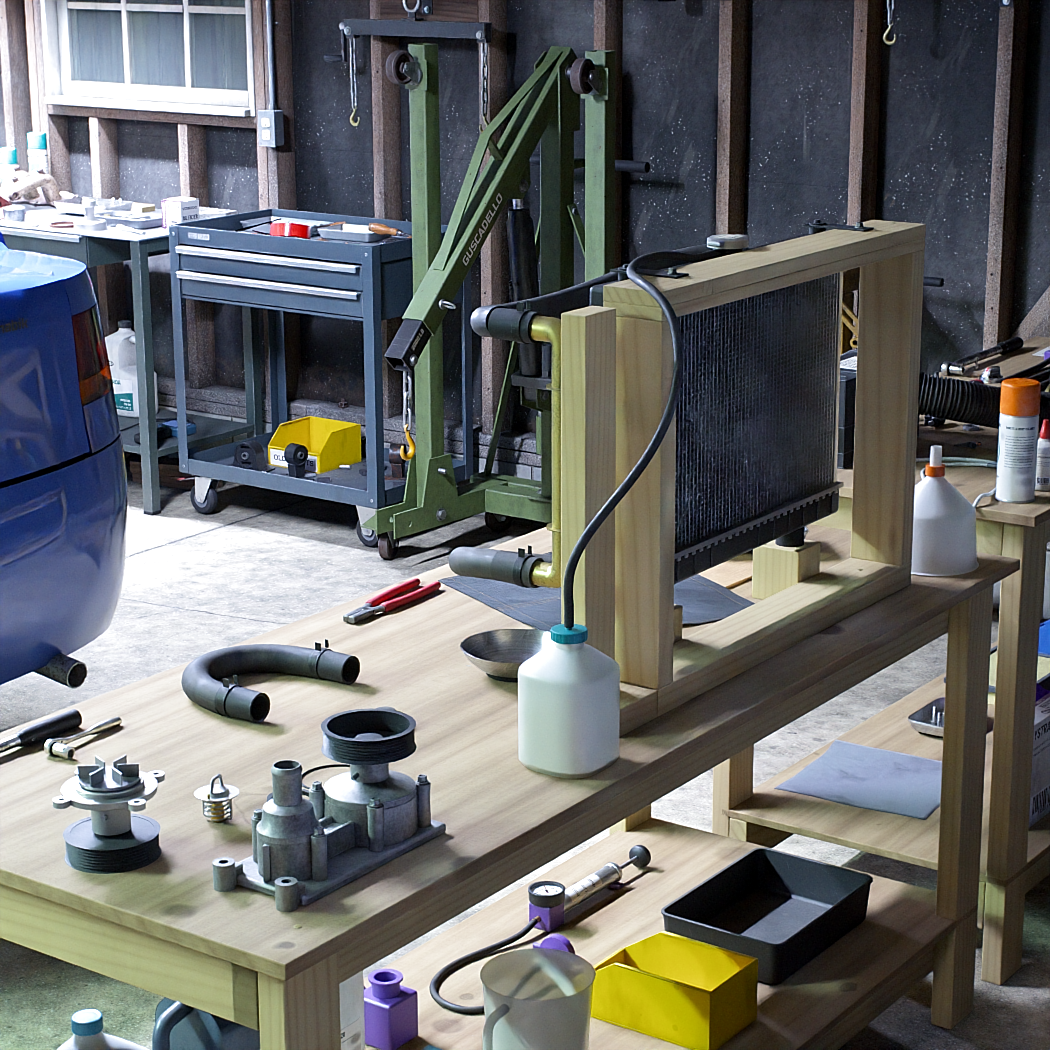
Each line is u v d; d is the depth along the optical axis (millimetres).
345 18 7093
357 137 7169
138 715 3045
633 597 3007
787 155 6304
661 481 2945
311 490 6801
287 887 2444
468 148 6928
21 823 2691
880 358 3510
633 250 6661
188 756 2898
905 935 3768
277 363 7393
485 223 6090
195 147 7503
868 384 3532
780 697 3127
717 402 3256
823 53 6174
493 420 6989
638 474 2786
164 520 7084
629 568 3001
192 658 5793
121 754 2906
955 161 6020
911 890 3938
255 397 7448
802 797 4347
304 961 2355
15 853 2606
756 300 3305
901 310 3472
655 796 3026
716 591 3550
